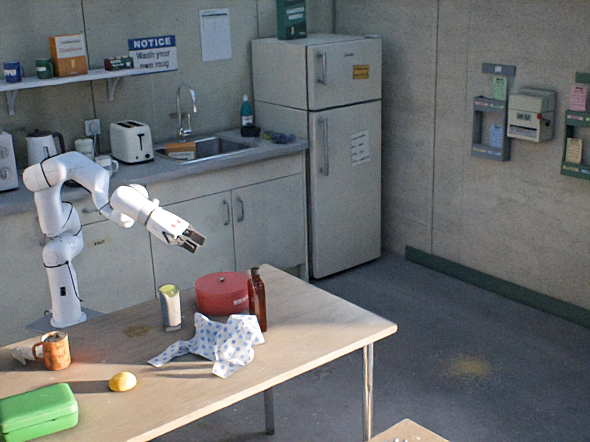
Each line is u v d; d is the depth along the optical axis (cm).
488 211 441.0
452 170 455.8
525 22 393.3
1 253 345.8
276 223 443.5
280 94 456.2
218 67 461.8
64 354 231.3
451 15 430.2
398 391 351.5
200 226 410.5
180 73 446.6
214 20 452.0
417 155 476.0
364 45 446.9
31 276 357.3
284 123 459.6
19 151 398.4
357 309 264.9
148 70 433.0
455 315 424.0
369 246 490.7
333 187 458.5
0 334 354.6
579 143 378.0
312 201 455.0
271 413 319.0
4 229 344.0
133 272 391.3
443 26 436.5
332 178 456.2
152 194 387.4
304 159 445.2
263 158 421.2
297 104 445.2
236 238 427.7
